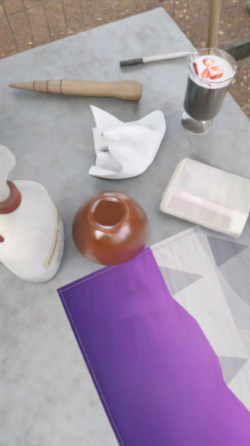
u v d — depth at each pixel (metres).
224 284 0.488
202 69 0.500
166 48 0.664
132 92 0.589
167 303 0.477
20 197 0.356
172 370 0.445
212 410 0.427
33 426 0.420
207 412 0.427
